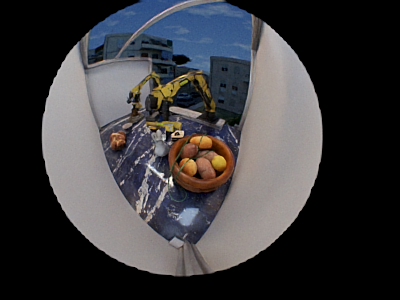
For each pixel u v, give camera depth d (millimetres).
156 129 407
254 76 378
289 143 55
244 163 262
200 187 212
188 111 927
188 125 734
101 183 141
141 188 293
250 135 320
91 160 159
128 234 58
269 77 136
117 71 625
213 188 228
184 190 296
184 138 376
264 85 197
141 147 502
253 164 177
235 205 141
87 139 199
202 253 52
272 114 132
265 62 139
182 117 868
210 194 281
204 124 750
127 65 681
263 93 213
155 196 273
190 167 258
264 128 175
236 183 237
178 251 74
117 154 436
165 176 354
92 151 207
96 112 629
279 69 62
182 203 256
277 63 60
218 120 743
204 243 92
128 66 700
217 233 99
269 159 105
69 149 59
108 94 679
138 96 727
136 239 58
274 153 93
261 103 236
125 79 769
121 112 927
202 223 185
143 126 721
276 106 111
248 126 419
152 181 328
